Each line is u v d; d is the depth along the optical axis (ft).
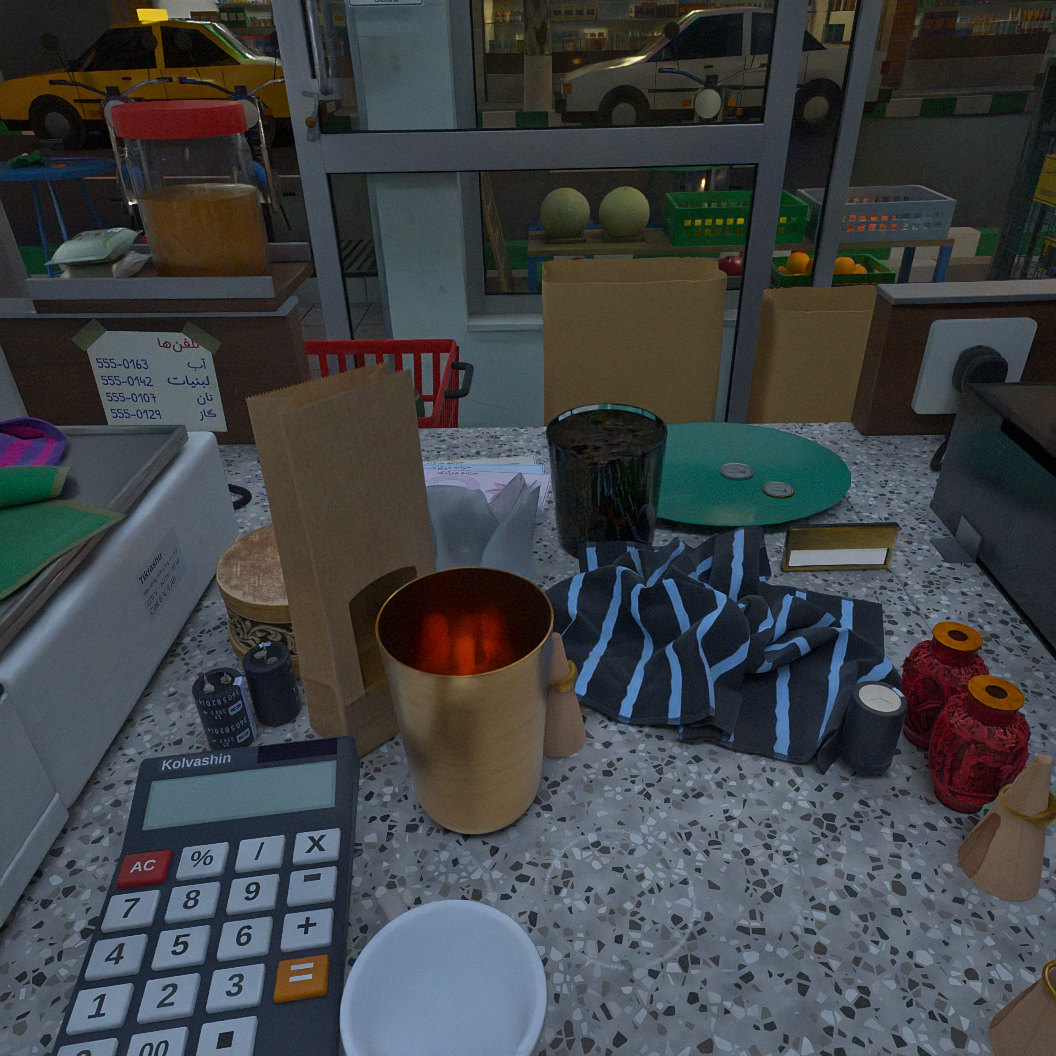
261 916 1.136
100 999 1.041
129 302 2.276
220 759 1.324
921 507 2.128
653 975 1.101
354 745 1.356
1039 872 1.175
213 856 1.203
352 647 1.326
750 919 1.166
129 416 2.498
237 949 1.088
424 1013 1.021
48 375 2.436
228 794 1.284
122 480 1.566
